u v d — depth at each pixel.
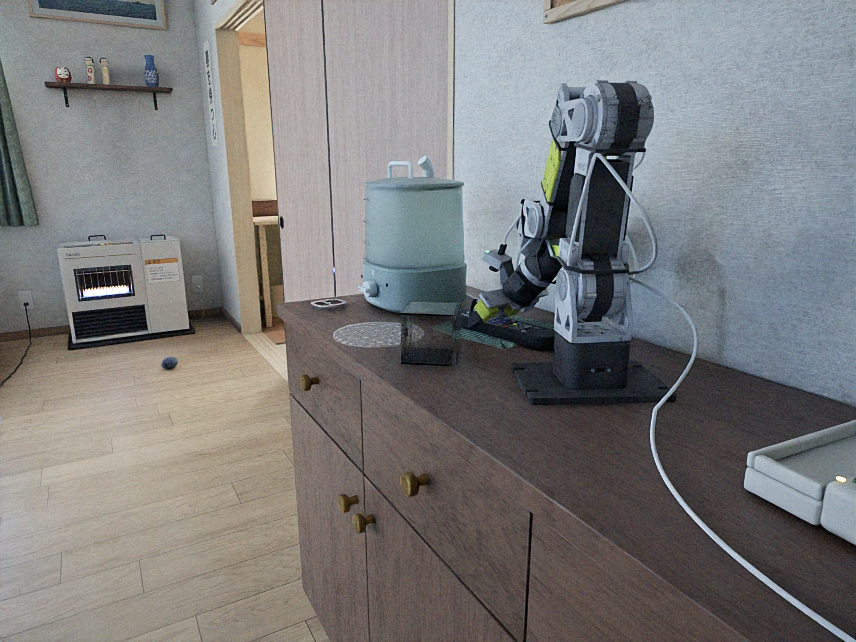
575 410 0.688
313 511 1.219
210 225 4.173
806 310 0.738
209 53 3.577
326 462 1.093
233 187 3.595
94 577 1.593
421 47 1.482
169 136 3.917
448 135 1.389
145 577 1.592
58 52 3.526
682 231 0.878
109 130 3.744
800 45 0.703
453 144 1.381
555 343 0.773
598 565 0.478
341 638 1.163
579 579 0.501
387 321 1.078
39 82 3.515
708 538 0.454
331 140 2.092
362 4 1.737
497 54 1.198
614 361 0.718
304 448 1.215
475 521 0.642
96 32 3.594
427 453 0.722
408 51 1.541
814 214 0.715
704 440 0.613
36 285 3.744
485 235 1.319
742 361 0.822
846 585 0.403
